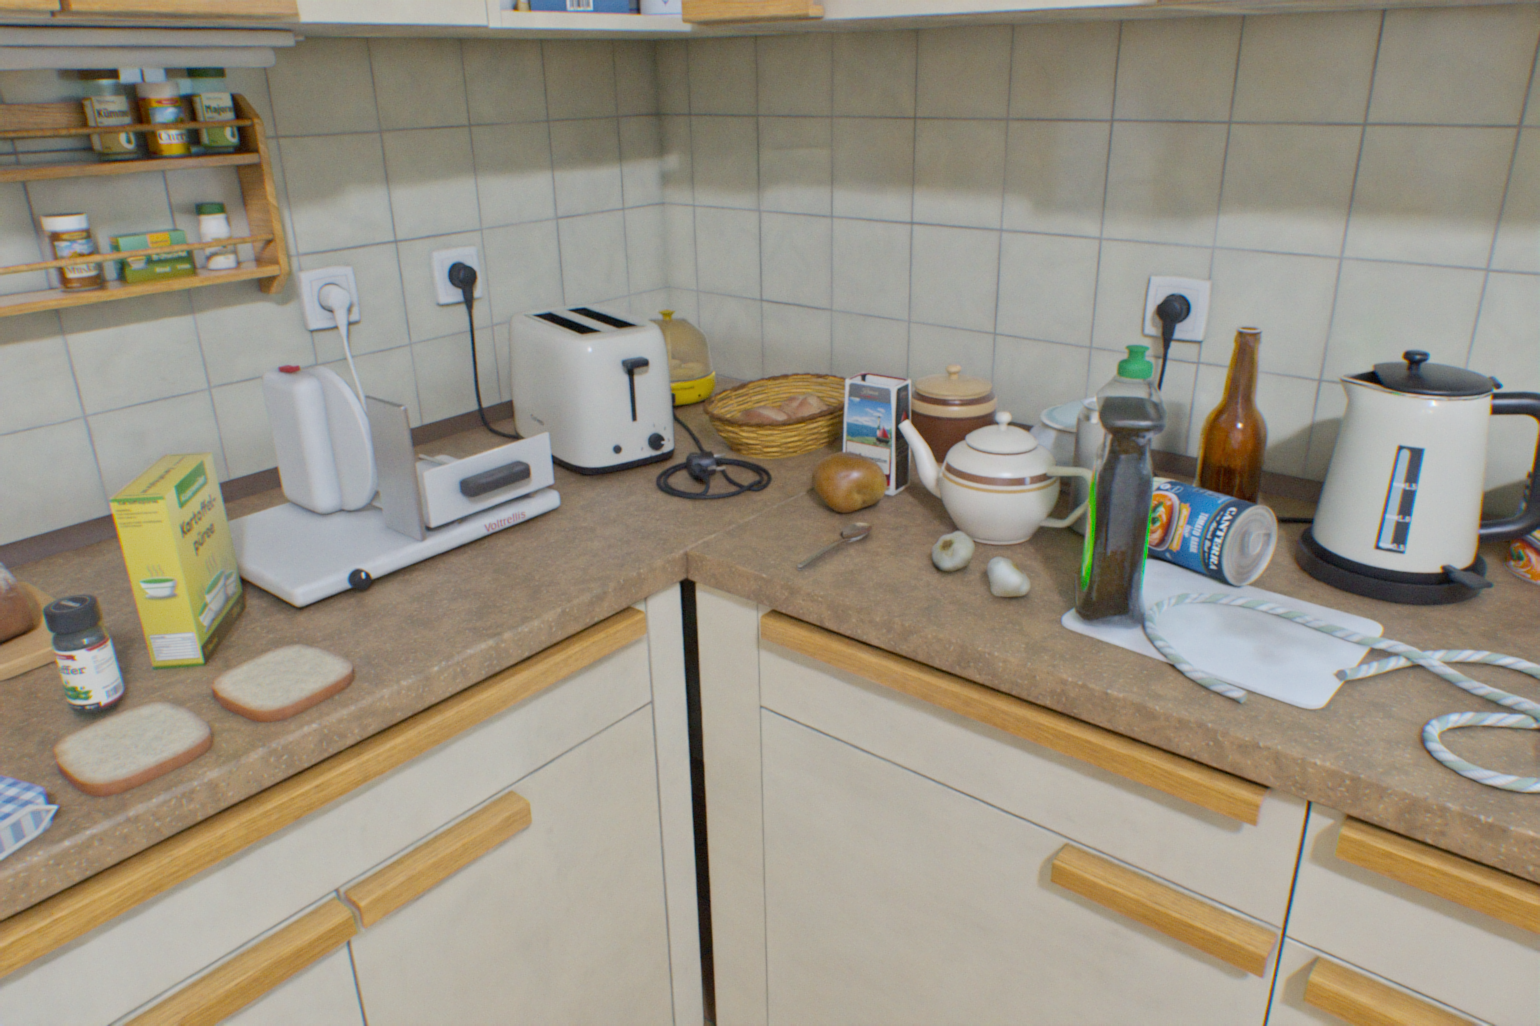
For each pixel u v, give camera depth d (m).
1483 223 1.205
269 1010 1.006
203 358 1.404
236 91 1.363
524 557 1.272
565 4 1.430
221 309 1.408
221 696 0.976
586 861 1.305
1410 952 0.896
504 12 1.256
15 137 1.144
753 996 1.513
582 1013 1.365
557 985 1.315
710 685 1.369
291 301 1.477
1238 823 0.960
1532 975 0.840
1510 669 1.002
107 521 1.352
